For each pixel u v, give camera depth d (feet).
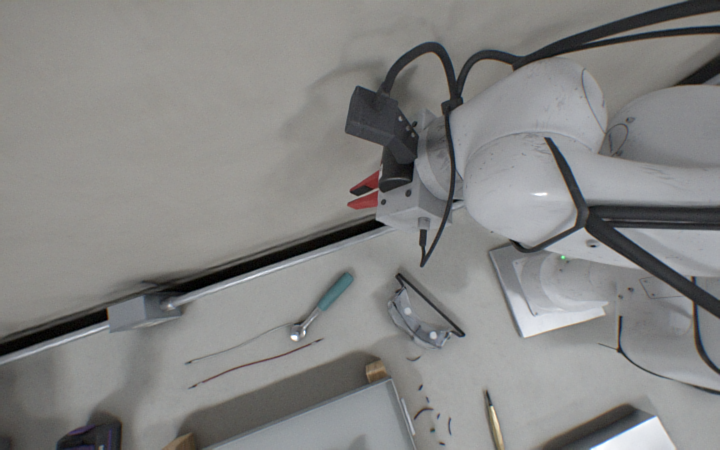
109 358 2.013
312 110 0.898
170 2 0.501
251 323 2.079
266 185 1.266
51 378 1.978
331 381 1.978
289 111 0.866
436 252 2.223
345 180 1.516
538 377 1.988
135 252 1.471
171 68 0.614
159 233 1.356
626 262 0.558
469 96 1.139
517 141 0.533
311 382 1.976
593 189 0.471
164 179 0.974
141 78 0.612
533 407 1.939
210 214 1.350
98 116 0.663
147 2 0.489
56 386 1.964
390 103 0.724
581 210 0.449
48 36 0.487
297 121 0.923
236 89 0.723
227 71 0.666
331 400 1.731
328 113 0.939
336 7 0.611
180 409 1.929
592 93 0.550
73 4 0.459
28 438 1.881
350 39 0.698
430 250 0.745
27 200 0.844
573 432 1.900
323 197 1.642
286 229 1.978
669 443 1.781
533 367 2.005
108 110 0.657
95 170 0.823
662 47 1.309
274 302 2.119
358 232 2.899
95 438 1.721
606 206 0.449
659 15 0.434
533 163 0.505
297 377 1.984
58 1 0.449
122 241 1.304
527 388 1.970
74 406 1.932
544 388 1.970
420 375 1.989
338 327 2.073
